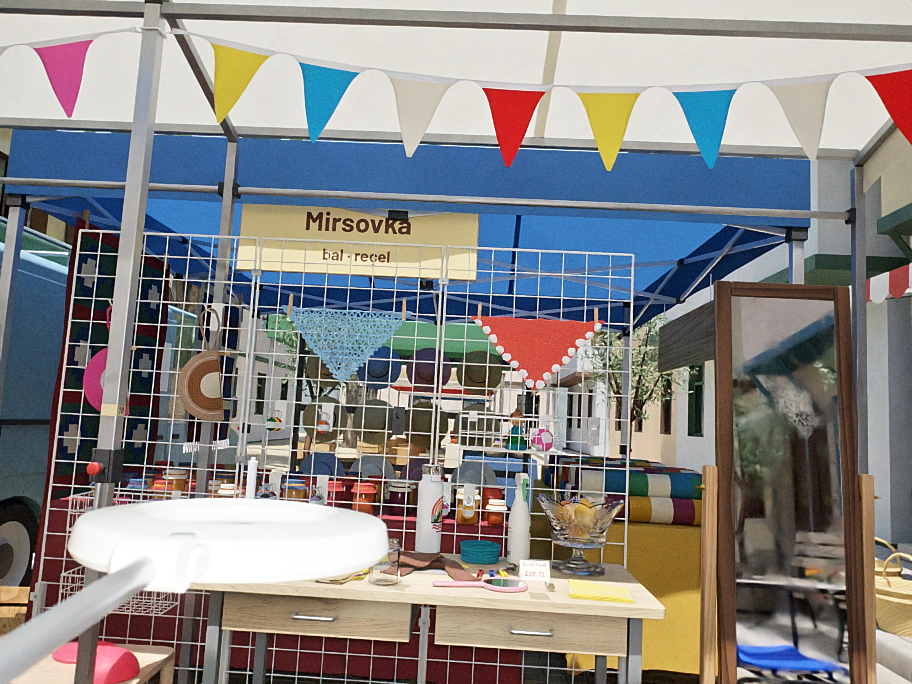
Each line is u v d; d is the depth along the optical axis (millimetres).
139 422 3643
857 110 2153
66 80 1799
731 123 2243
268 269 2628
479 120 2305
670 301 3998
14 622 2836
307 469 5106
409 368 5173
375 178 2593
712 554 1896
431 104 1758
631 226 3896
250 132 2398
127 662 1767
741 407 1970
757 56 1963
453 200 2350
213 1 1908
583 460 4101
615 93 1743
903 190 6150
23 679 1722
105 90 2280
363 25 1945
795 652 1849
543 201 2337
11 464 3551
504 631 1622
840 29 1726
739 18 1841
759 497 1924
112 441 1670
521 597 1621
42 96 2327
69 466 3020
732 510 1914
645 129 2297
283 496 2722
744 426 1960
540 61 2018
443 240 2617
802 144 1712
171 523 340
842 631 1855
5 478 3523
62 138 2660
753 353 1996
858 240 2281
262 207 2657
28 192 2640
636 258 4406
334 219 2641
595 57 1990
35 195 2660
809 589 1876
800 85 1729
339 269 2619
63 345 2948
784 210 2306
